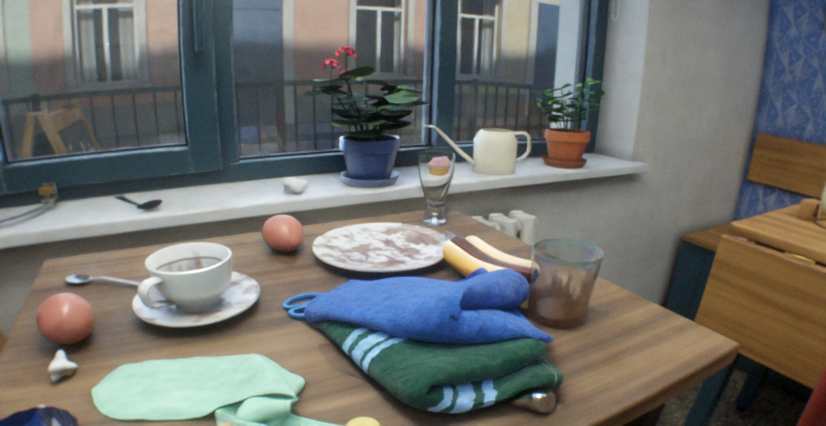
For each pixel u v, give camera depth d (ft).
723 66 4.784
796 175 5.060
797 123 4.994
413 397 1.142
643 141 4.495
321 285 1.953
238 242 2.396
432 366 1.210
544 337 1.464
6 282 2.316
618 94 4.472
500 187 3.615
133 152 2.831
